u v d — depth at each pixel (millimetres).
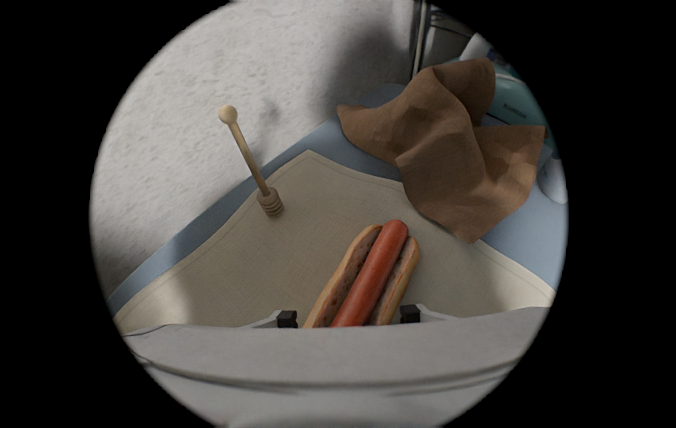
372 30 322
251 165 158
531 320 69
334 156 251
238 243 194
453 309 148
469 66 201
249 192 229
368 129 232
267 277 174
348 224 197
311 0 215
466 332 73
